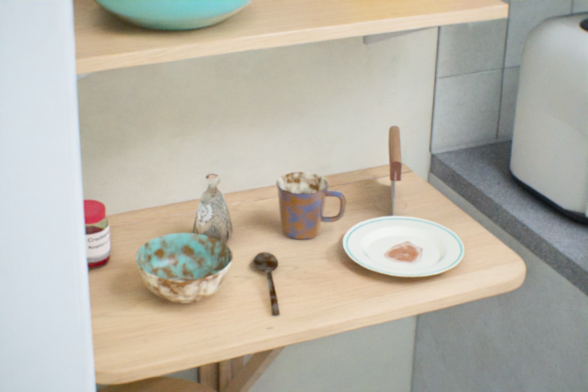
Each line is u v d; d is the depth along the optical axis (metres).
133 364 1.680
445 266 1.912
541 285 2.046
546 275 2.028
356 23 1.788
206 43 1.696
